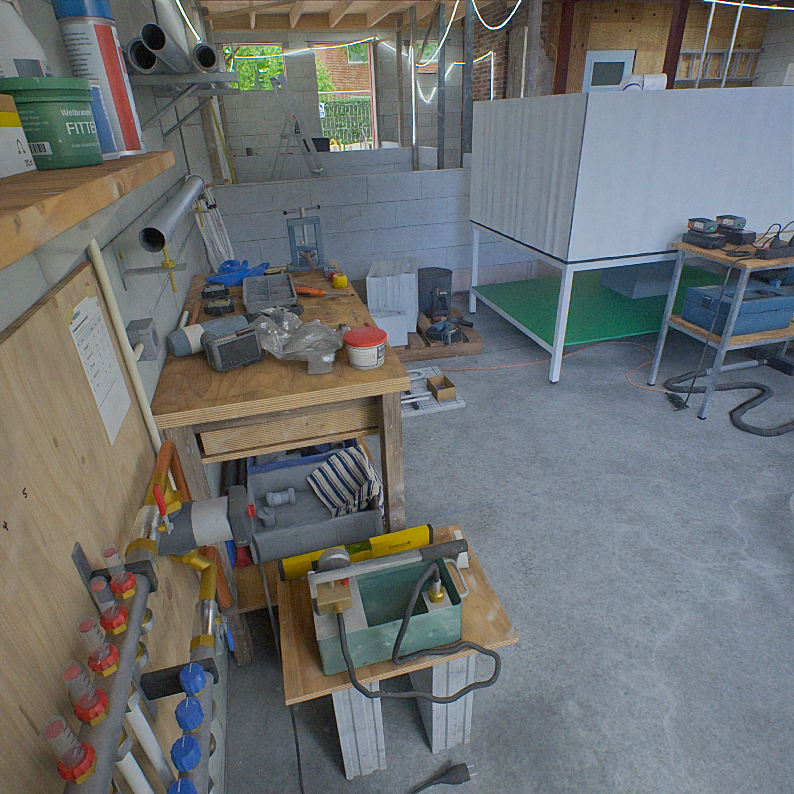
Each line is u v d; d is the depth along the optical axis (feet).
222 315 5.188
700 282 12.247
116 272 3.339
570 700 4.472
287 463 5.811
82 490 2.155
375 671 3.372
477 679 4.675
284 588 4.001
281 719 4.429
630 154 7.776
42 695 1.611
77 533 2.043
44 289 2.236
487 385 9.671
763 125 8.104
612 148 7.670
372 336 3.911
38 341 1.973
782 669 4.626
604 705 4.421
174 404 3.581
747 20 25.810
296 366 4.049
